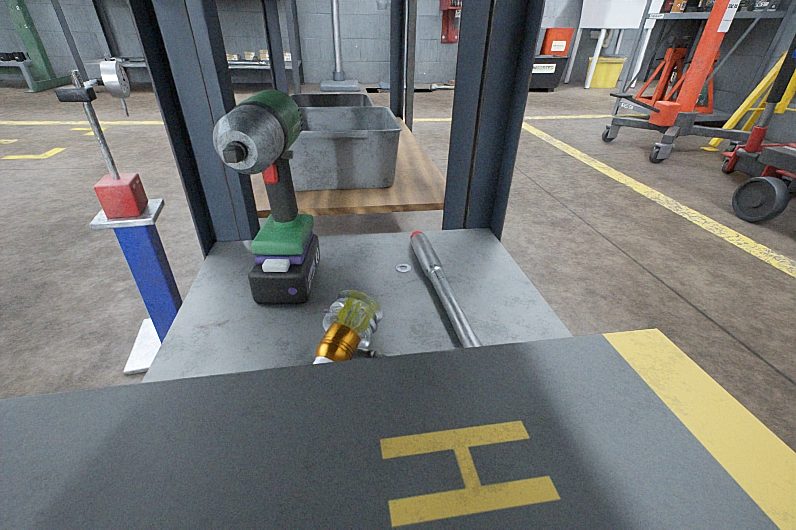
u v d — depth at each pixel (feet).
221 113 2.352
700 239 4.156
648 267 3.668
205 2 2.067
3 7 11.562
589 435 0.635
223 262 2.018
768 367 2.629
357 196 2.972
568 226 4.381
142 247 2.272
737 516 0.539
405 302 1.754
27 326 2.861
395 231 4.219
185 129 1.883
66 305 3.068
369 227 4.292
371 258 2.074
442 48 13.639
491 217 2.378
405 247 2.180
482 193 2.284
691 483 0.574
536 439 0.627
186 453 0.599
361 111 3.572
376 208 2.842
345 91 12.268
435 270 1.838
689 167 6.207
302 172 2.945
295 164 2.900
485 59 2.464
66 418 0.650
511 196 5.113
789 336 2.892
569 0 13.436
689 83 6.390
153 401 0.679
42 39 12.047
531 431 0.639
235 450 0.604
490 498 0.549
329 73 13.552
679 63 8.521
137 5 1.547
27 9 10.747
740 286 3.426
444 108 10.160
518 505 0.542
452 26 13.117
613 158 6.587
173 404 0.674
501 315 1.687
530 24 1.792
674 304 3.192
